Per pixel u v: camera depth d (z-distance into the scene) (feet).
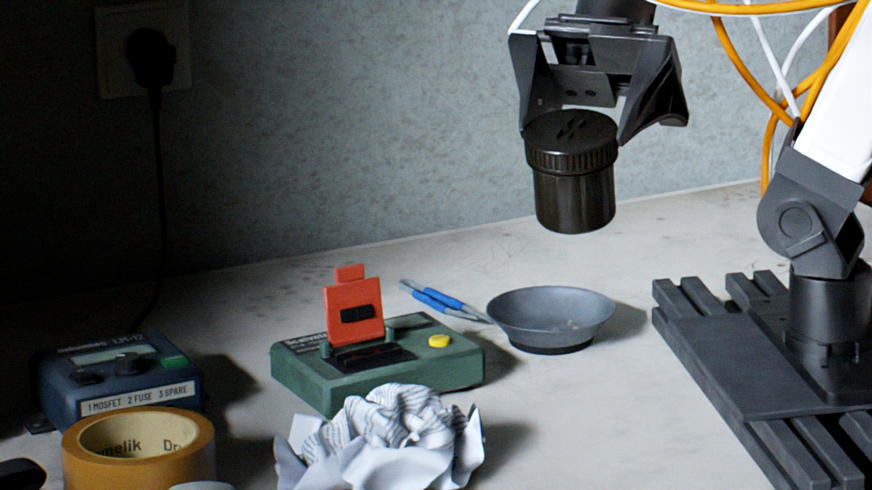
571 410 6.236
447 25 7.434
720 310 6.545
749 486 5.832
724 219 7.679
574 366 6.513
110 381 5.969
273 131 7.217
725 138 8.076
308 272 7.143
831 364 6.064
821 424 5.849
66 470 5.562
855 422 5.867
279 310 6.850
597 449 6.013
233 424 6.105
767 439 5.829
